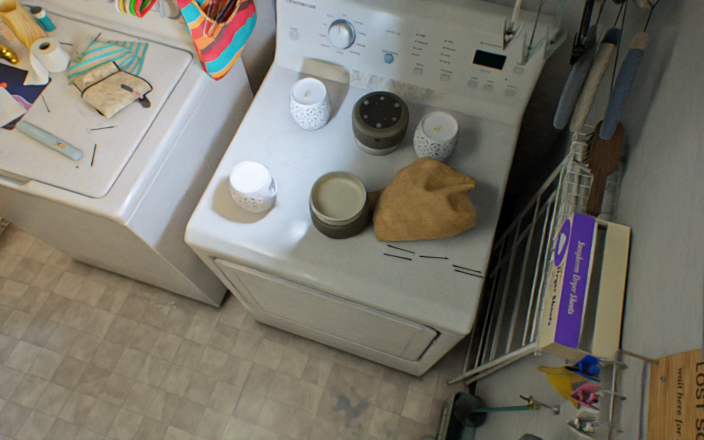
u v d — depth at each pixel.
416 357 1.429
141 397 1.797
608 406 0.740
